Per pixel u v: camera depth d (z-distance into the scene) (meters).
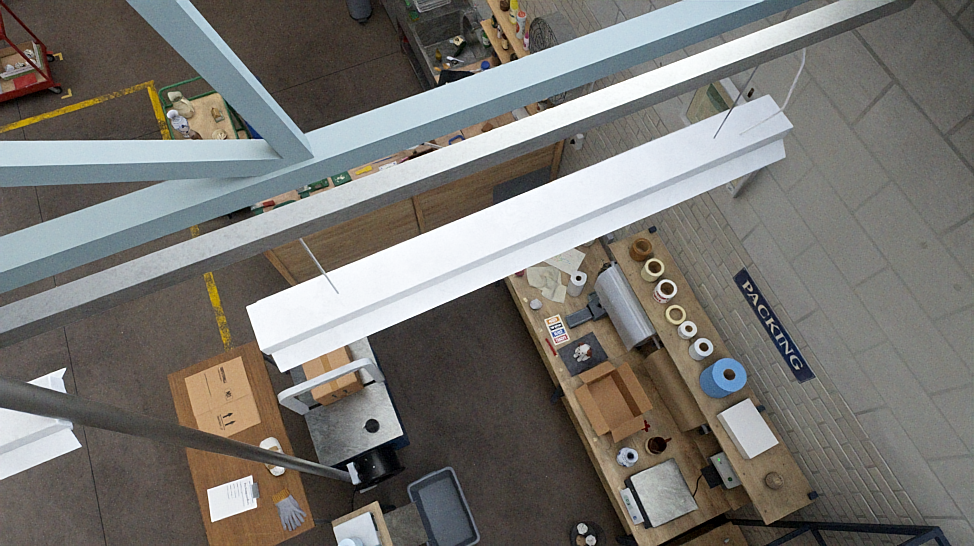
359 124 0.972
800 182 2.299
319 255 4.517
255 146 0.910
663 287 3.401
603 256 4.466
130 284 1.047
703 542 4.016
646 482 3.838
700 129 1.625
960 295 1.849
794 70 2.116
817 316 2.513
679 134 1.619
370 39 6.311
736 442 3.072
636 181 1.568
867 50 1.823
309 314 1.438
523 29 4.110
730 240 2.902
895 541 2.622
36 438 1.363
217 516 3.878
